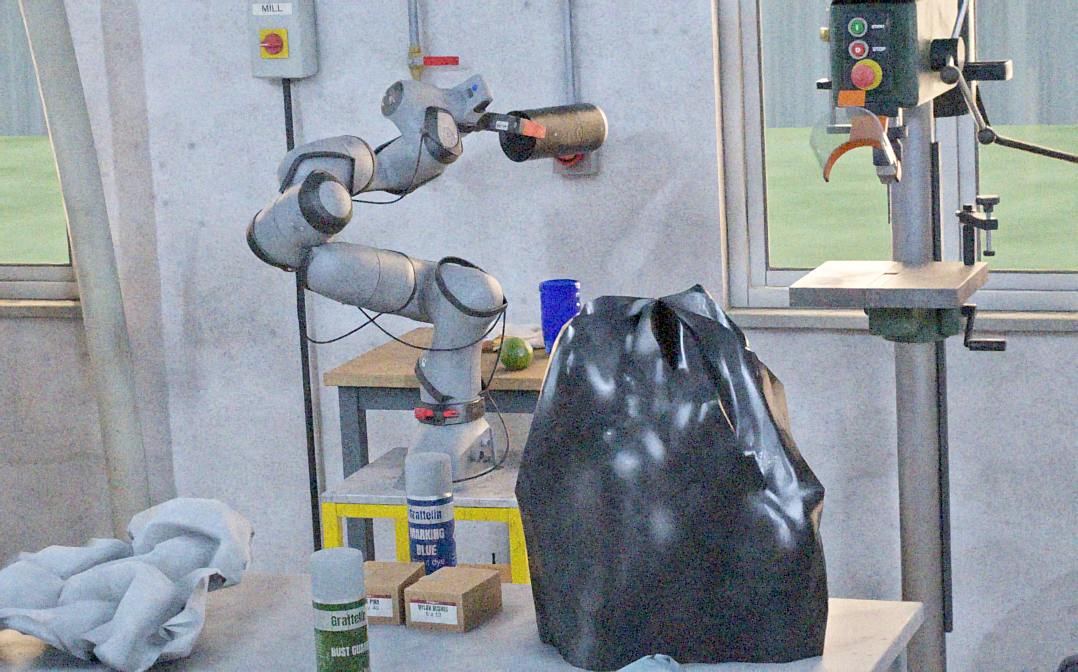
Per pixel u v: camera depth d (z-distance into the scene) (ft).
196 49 20.047
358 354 20.076
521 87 19.283
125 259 20.557
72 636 12.176
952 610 17.093
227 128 20.083
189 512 13.027
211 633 12.495
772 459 11.658
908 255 16.611
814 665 11.592
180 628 12.039
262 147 20.020
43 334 20.906
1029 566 18.727
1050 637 18.771
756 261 19.154
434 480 12.817
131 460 20.230
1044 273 18.519
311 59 19.634
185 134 20.203
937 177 16.564
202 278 20.377
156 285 20.513
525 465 11.870
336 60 19.702
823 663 11.613
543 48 19.176
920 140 16.483
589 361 11.695
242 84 19.978
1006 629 18.862
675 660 11.703
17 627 12.004
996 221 15.957
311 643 12.264
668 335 11.774
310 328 20.163
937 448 16.858
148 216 20.428
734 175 19.050
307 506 20.443
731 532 11.612
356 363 17.904
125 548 13.345
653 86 18.967
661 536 11.572
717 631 11.679
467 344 16.456
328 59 19.721
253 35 19.571
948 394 18.689
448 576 12.556
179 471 20.742
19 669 12.097
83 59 20.362
